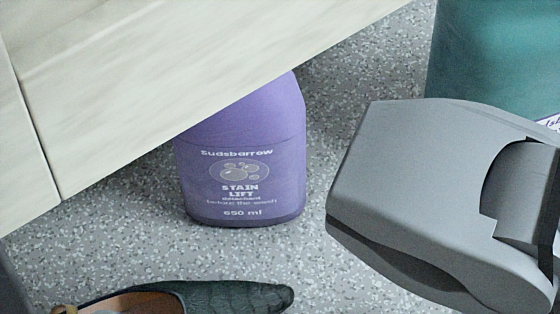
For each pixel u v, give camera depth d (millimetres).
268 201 849
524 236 518
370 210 536
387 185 540
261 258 874
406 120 560
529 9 719
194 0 273
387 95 950
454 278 561
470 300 556
